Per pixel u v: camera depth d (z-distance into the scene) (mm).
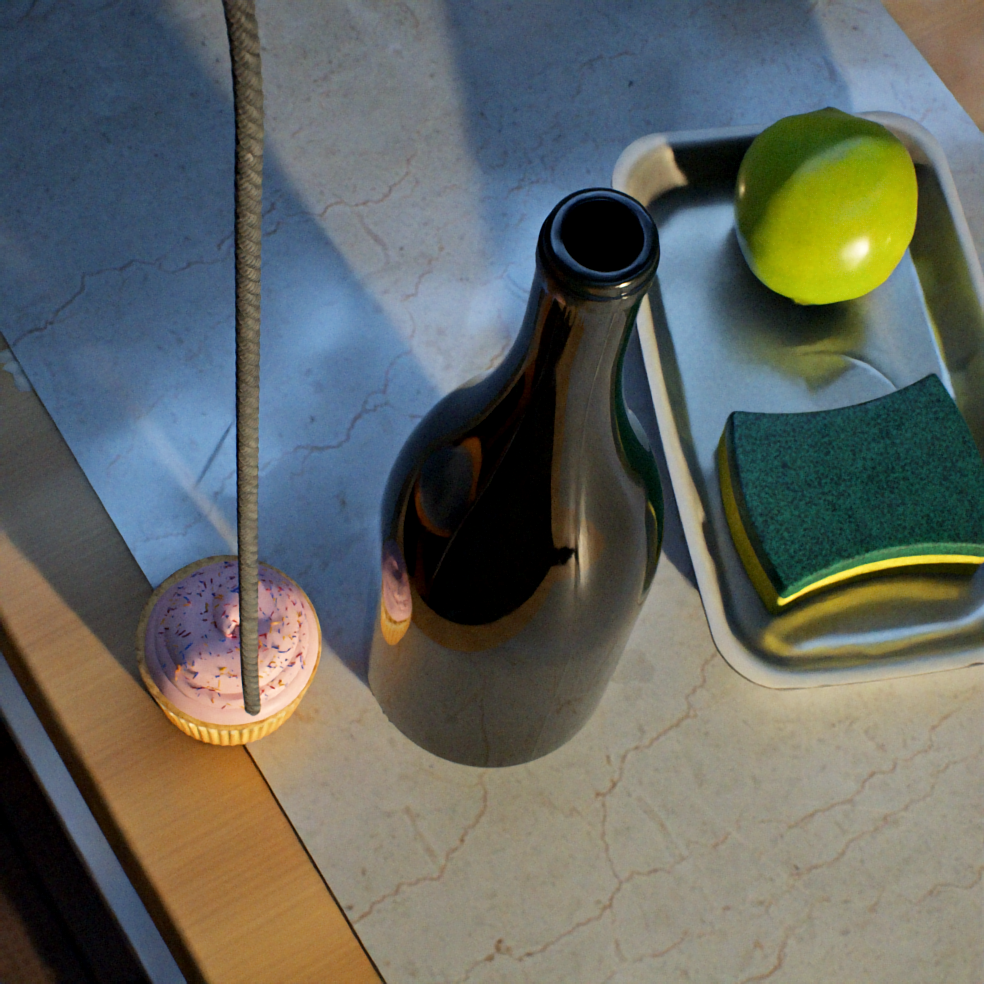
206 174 893
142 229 881
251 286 465
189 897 784
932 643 837
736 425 837
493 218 897
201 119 903
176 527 835
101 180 888
